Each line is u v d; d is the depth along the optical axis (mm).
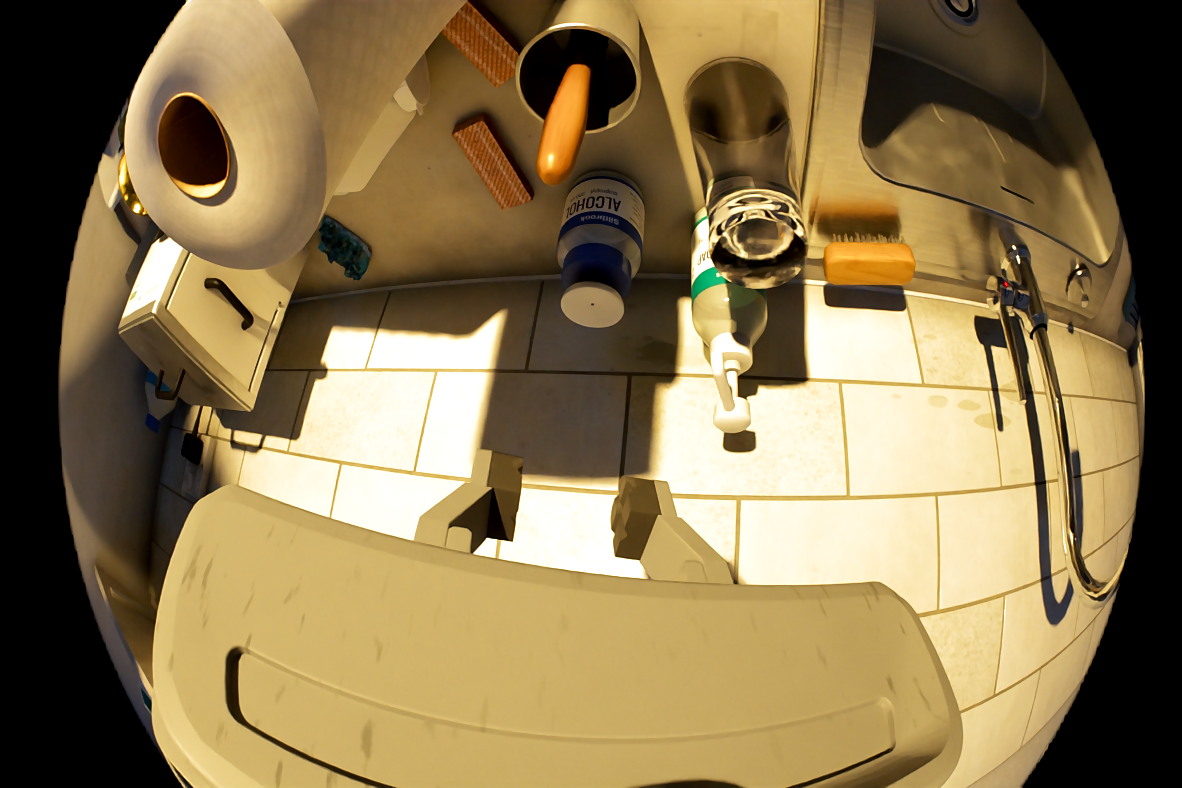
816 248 412
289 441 484
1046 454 326
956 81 373
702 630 95
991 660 266
